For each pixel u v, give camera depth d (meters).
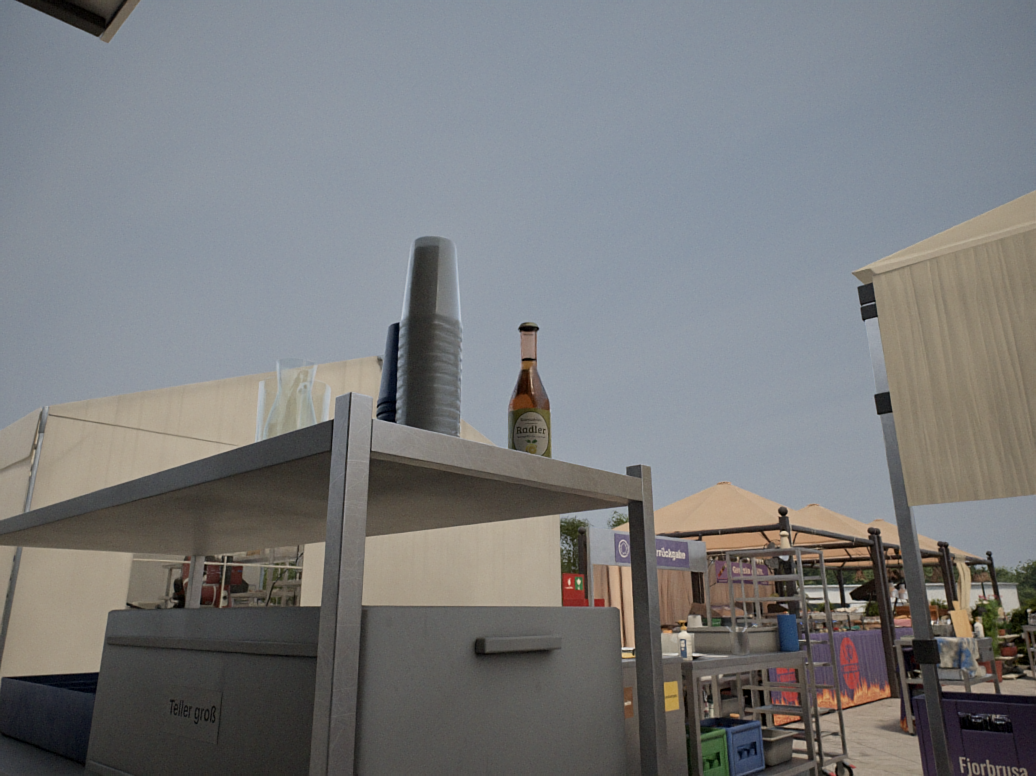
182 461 4.229
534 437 1.003
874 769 5.455
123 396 4.066
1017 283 2.196
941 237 2.533
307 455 0.677
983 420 2.178
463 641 0.724
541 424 1.013
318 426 0.674
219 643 0.794
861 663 9.432
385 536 5.169
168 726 0.838
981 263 2.275
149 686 0.893
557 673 0.814
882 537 11.775
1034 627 12.478
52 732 1.187
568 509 1.024
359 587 0.615
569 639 0.840
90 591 3.749
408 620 0.681
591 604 4.377
